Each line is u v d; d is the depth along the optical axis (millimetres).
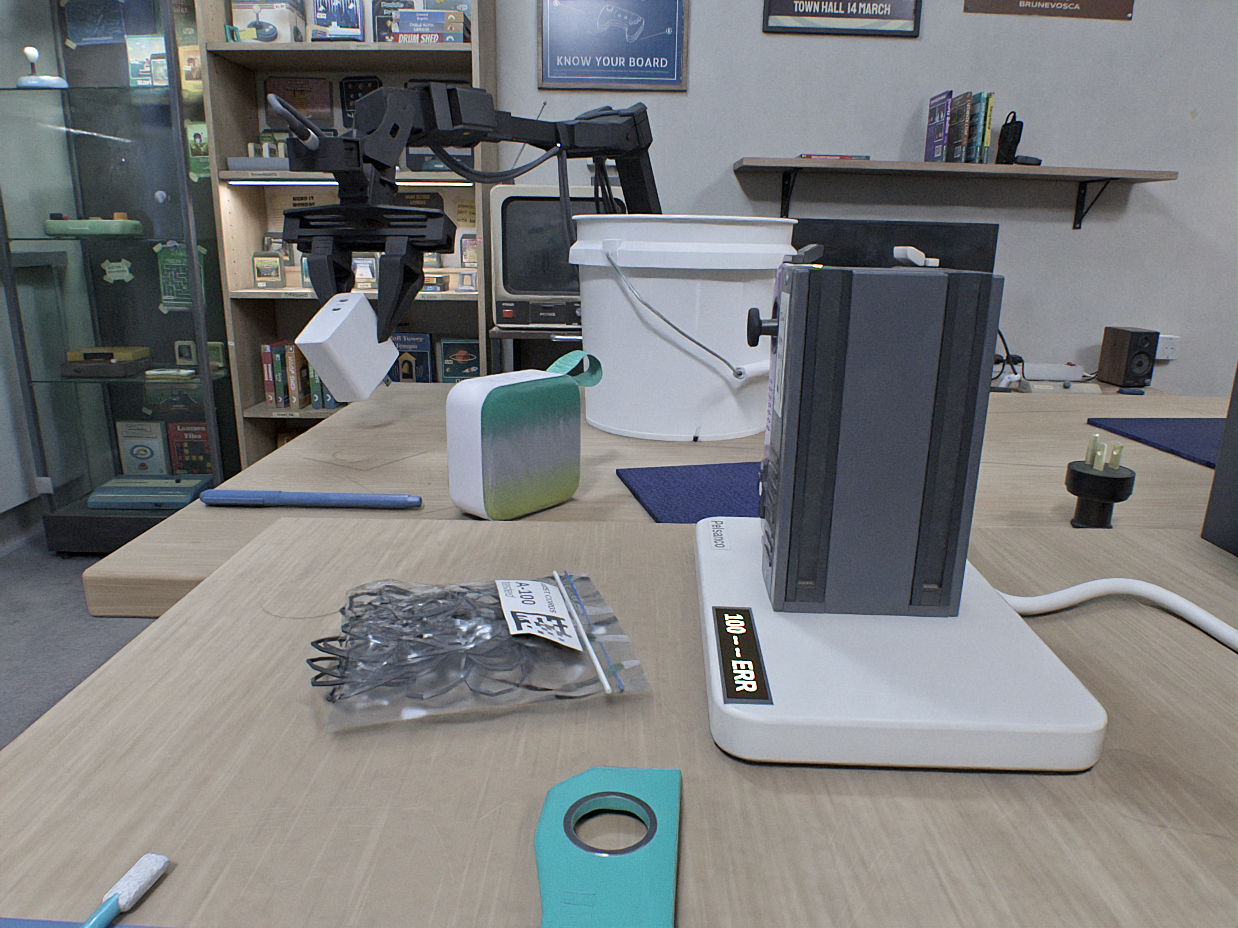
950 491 252
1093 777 207
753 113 2350
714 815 192
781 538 255
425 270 2347
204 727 222
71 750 210
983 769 210
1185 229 2440
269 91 2295
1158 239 2449
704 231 658
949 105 2183
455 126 751
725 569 296
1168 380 2568
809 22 2282
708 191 2409
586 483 588
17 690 1638
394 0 2174
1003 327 2521
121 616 427
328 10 2186
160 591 423
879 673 226
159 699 235
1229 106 2343
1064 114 2351
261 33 2100
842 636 247
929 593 258
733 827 188
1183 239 2449
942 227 2271
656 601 306
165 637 271
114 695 236
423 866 175
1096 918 162
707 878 173
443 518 511
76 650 1805
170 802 192
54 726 220
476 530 376
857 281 233
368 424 758
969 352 241
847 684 220
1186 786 203
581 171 2392
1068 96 2337
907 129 2363
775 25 2284
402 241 698
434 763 209
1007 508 548
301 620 286
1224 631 276
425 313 2471
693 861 178
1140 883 171
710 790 201
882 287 233
